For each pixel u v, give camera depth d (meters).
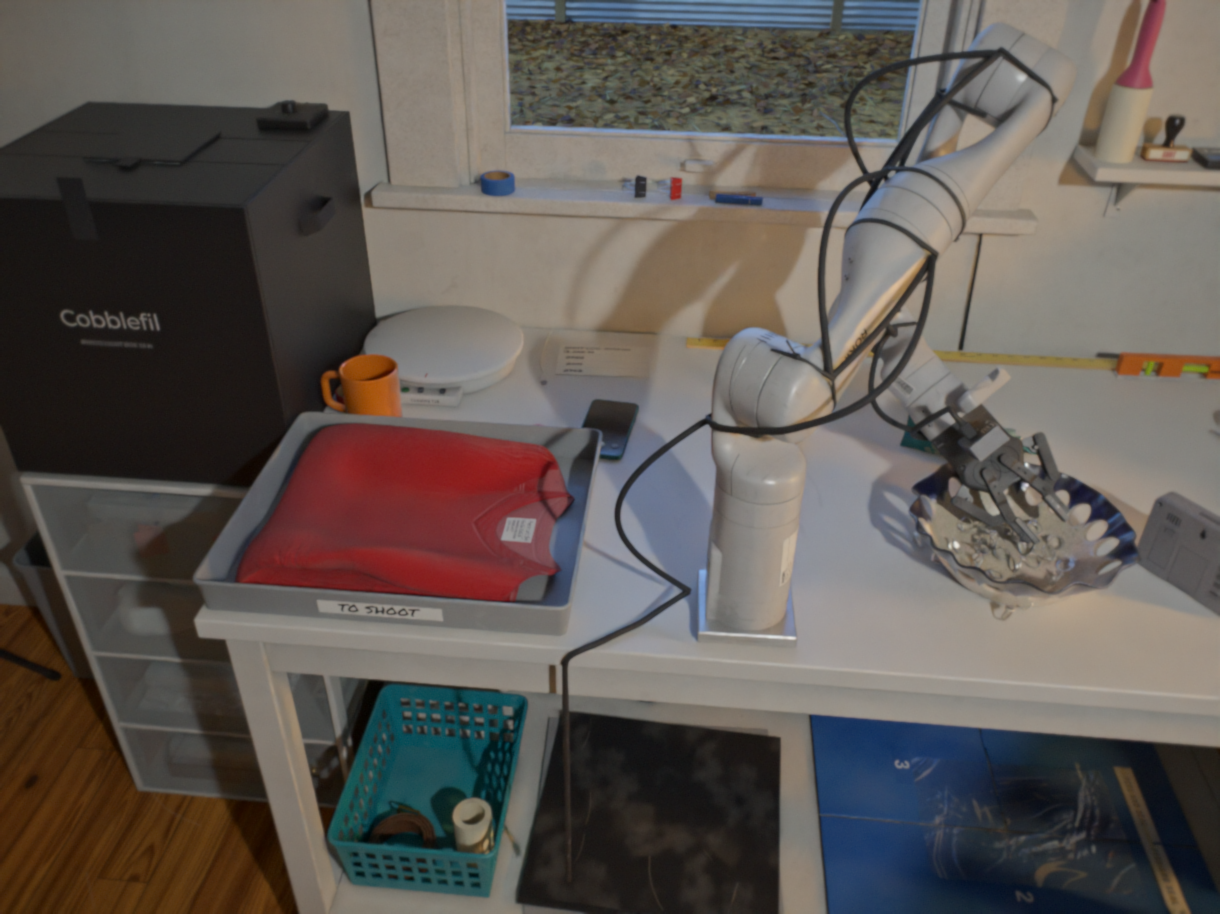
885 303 0.980
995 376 1.201
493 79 1.600
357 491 1.308
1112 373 1.640
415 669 1.195
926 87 1.544
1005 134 1.014
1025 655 1.116
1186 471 1.412
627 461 1.422
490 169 1.681
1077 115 1.499
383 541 1.213
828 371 0.943
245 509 1.256
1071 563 1.232
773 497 1.021
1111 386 1.606
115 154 1.367
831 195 1.621
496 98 1.616
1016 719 1.145
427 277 1.748
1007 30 1.043
